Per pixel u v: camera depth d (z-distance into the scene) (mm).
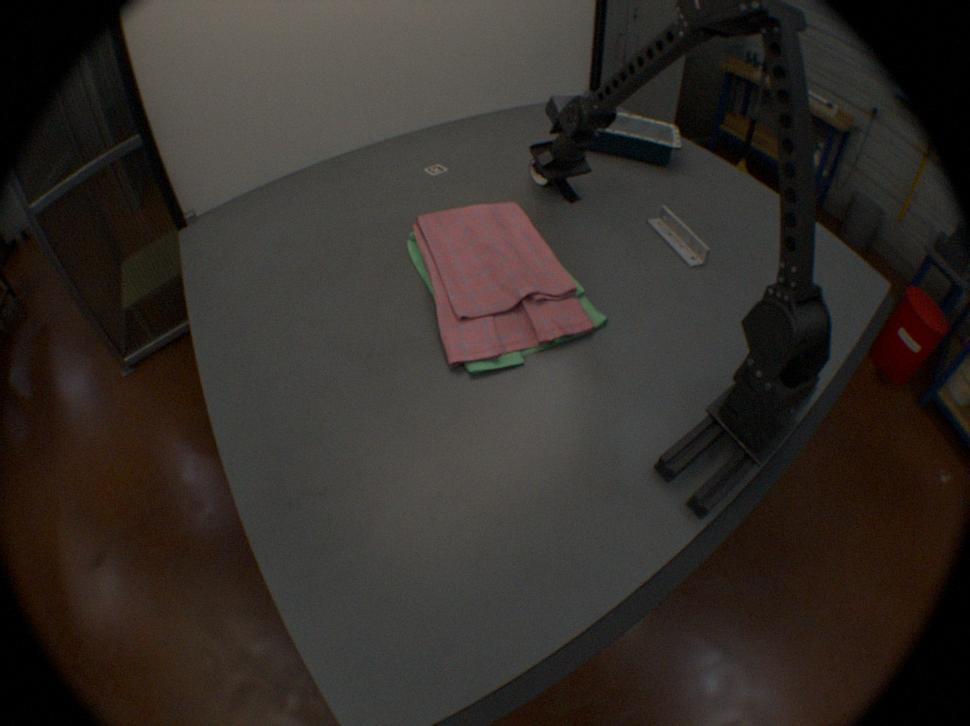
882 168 1928
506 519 516
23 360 1810
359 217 899
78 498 1307
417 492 538
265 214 941
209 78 745
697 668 1002
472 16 981
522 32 1091
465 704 386
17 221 2697
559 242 827
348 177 1019
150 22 545
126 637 1007
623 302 728
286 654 1059
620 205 915
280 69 837
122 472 1396
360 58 930
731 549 1215
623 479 541
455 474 552
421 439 582
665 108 1981
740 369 503
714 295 741
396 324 705
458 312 680
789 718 834
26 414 1558
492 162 1036
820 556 1151
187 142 824
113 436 1496
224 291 779
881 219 1983
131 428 1522
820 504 1266
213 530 1284
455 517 518
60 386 1670
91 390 1649
